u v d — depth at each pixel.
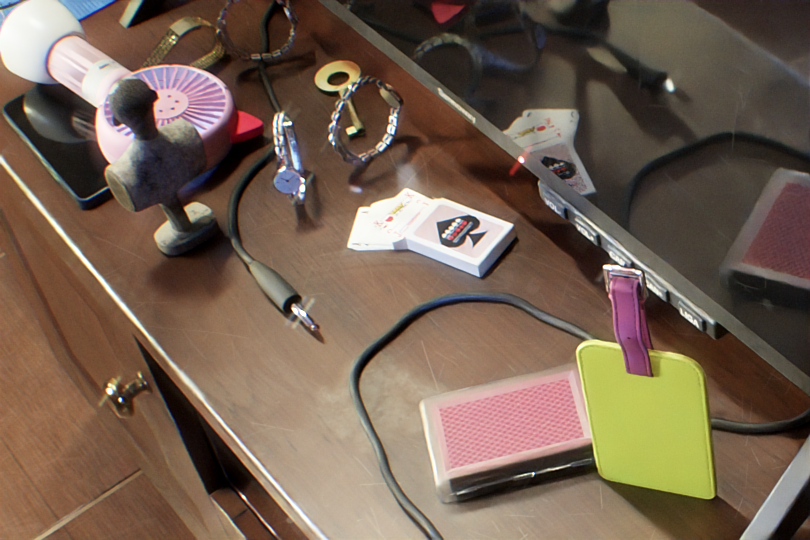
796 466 0.914
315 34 1.267
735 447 0.990
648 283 1.006
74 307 1.383
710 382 1.023
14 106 1.223
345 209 1.139
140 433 1.481
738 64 0.796
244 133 1.173
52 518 1.693
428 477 0.988
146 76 1.193
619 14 0.858
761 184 0.842
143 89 1.026
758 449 0.988
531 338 1.054
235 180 1.165
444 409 0.997
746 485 0.972
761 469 0.979
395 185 1.151
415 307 1.068
